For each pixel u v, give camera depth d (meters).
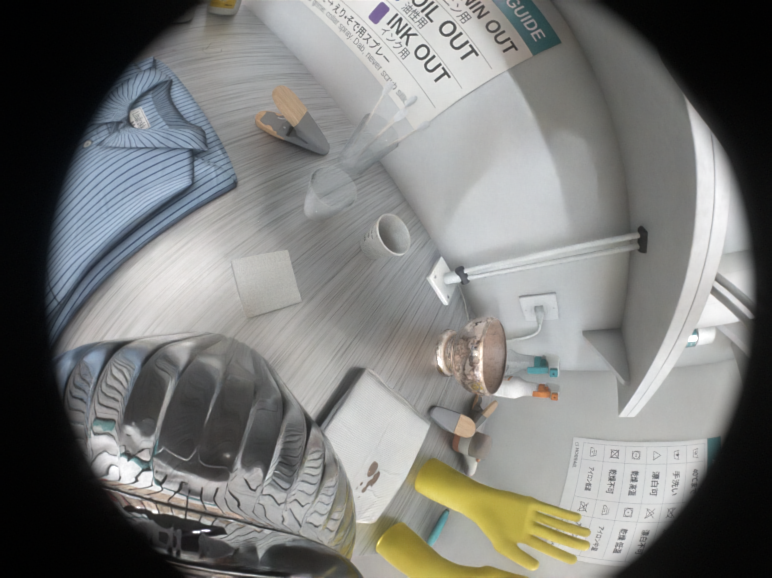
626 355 0.248
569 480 0.261
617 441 0.246
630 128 0.090
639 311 0.190
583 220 0.227
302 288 0.207
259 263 0.167
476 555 0.227
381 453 0.224
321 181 0.236
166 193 0.092
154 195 0.085
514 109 0.177
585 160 0.172
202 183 0.123
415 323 0.332
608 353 0.280
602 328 0.321
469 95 0.190
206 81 0.108
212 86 0.116
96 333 0.054
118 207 0.064
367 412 0.222
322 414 0.199
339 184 0.256
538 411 0.446
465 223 0.348
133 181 0.071
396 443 0.245
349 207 0.265
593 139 0.148
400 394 0.268
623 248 0.171
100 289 0.060
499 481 0.361
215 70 0.112
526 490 0.305
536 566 0.086
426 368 0.338
